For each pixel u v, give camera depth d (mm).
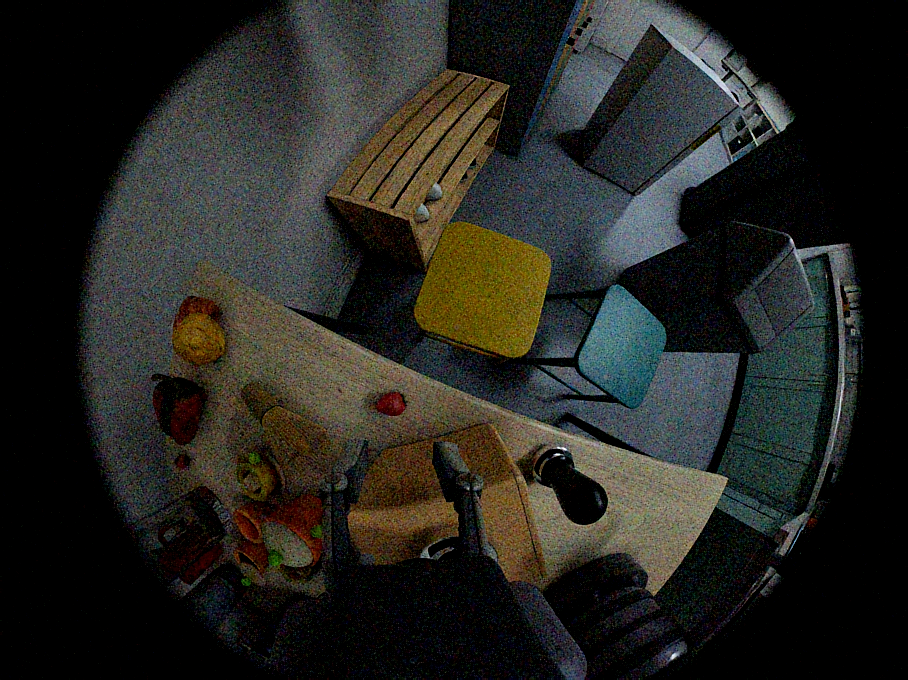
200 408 170
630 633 99
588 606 167
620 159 896
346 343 216
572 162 1072
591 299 1034
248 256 377
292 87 222
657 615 107
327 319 583
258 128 226
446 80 567
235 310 202
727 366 1144
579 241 1044
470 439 191
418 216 687
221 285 200
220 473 186
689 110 428
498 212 1012
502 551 114
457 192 927
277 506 195
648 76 400
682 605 256
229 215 278
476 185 1009
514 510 116
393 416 217
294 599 180
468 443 183
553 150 1066
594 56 1241
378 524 108
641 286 847
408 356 949
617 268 1059
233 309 202
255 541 151
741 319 399
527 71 527
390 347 944
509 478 118
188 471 176
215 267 204
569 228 1042
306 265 609
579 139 1093
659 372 1062
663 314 676
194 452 181
